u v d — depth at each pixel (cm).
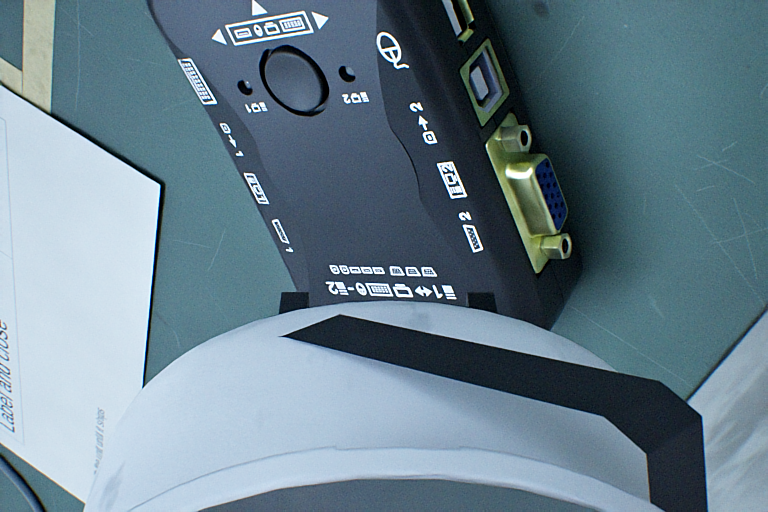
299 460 9.4
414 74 20.3
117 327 36.7
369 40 20.2
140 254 33.2
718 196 21.7
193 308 33.8
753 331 23.7
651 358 25.4
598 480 9.6
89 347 38.6
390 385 12.4
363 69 20.7
